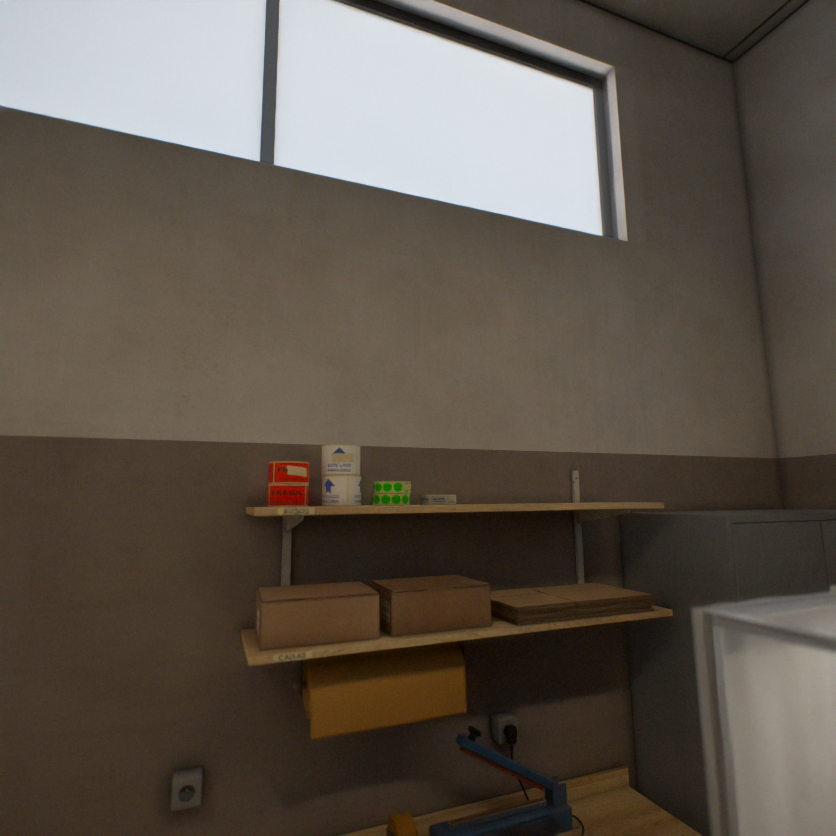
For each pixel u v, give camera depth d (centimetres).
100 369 145.4
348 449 147.1
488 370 191.3
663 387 221.7
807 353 231.6
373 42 205.3
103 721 134.0
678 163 245.8
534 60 233.0
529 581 184.9
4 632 129.3
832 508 219.4
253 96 183.9
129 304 150.5
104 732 133.8
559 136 234.0
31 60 159.4
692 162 249.6
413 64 210.8
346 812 152.0
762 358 247.5
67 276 145.7
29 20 160.8
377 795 155.8
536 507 155.4
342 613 133.7
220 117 178.4
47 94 159.7
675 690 175.3
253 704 147.2
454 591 145.9
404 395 177.7
